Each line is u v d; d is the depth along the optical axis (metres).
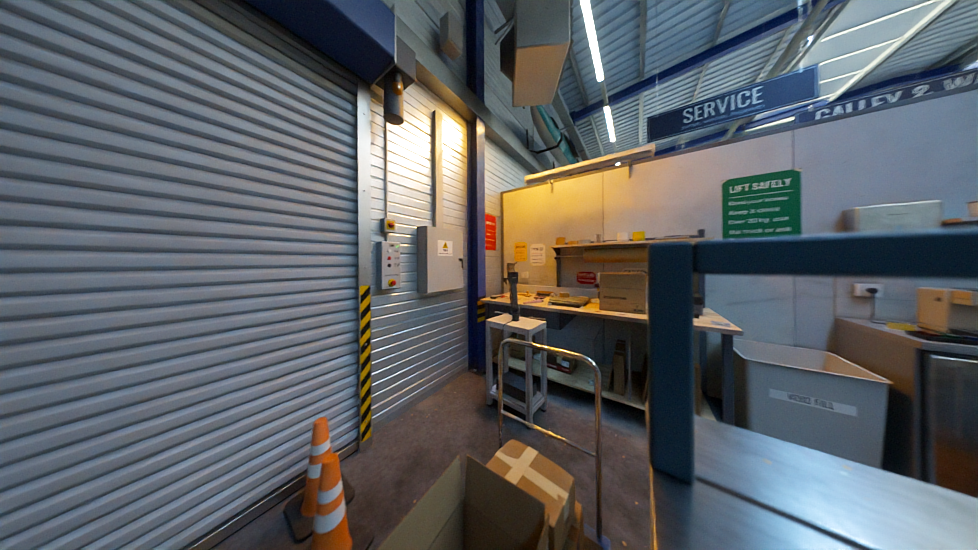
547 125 3.433
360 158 1.524
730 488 0.505
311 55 1.339
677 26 4.496
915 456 1.136
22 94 0.704
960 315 1.191
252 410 1.118
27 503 0.707
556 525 0.698
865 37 4.952
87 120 0.789
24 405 0.703
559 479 0.836
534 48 2.041
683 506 0.467
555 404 2.012
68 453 0.757
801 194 1.681
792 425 1.373
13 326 0.693
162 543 0.914
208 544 0.991
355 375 1.538
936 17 4.693
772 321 1.766
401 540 0.611
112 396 0.823
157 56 0.903
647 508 1.161
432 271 1.998
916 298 1.412
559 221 2.769
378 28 1.309
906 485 0.508
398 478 1.332
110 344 0.818
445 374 2.331
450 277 2.190
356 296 1.536
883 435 1.198
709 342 1.979
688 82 6.000
